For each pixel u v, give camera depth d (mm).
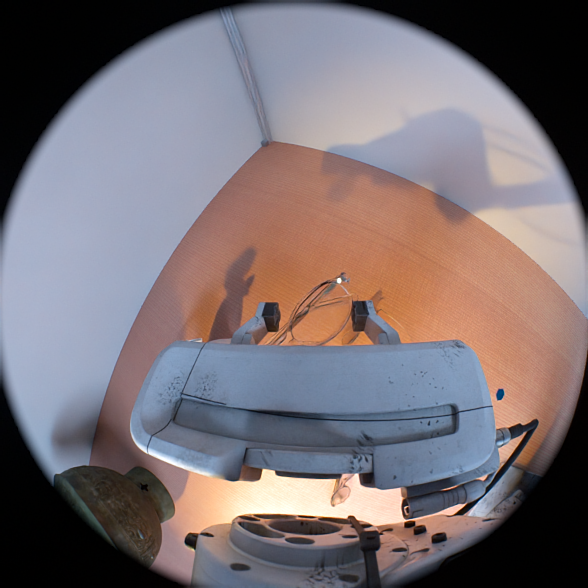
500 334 308
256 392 92
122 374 425
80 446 337
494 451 56
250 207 476
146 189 326
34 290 183
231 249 453
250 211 472
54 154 125
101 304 344
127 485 240
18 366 161
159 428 74
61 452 262
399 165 407
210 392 93
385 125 326
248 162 527
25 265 154
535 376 260
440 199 405
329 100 329
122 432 384
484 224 370
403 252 388
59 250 212
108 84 124
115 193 269
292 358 104
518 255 335
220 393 92
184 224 471
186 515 305
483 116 172
